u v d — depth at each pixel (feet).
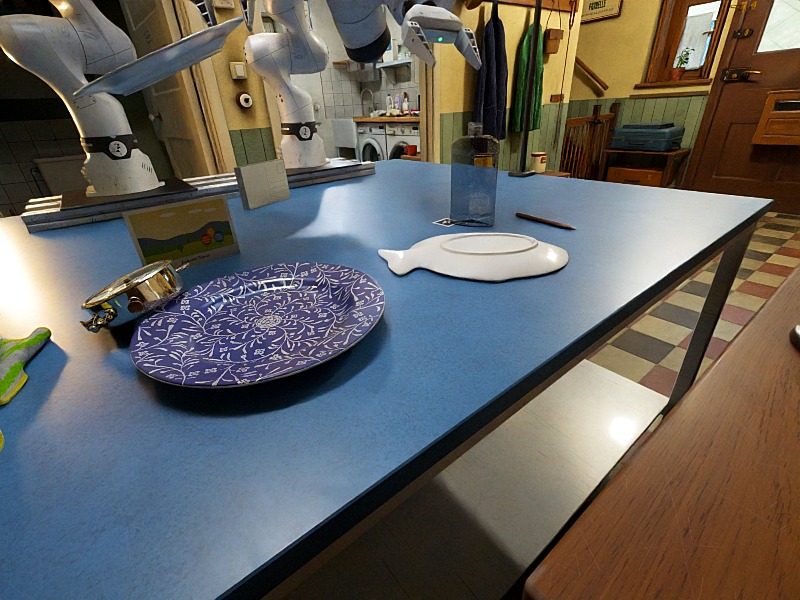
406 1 2.138
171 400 1.093
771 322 1.562
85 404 1.098
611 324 1.418
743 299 6.597
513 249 1.849
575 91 13.924
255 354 1.234
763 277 7.297
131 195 3.201
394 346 1.276
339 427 0.966
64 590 0.668
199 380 1.040
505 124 8.893
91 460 0.917
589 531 0.857
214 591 0.652
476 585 2.281
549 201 2.909
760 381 1.259
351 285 1.578
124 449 0.941
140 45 6.773
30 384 1.197
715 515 0.876
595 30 12.833
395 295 1.616
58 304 1.709
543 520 2.606
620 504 0.909
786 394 1.202
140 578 0.678
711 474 0.968
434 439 0.916
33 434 1.004
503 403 1.072
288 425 0.982
